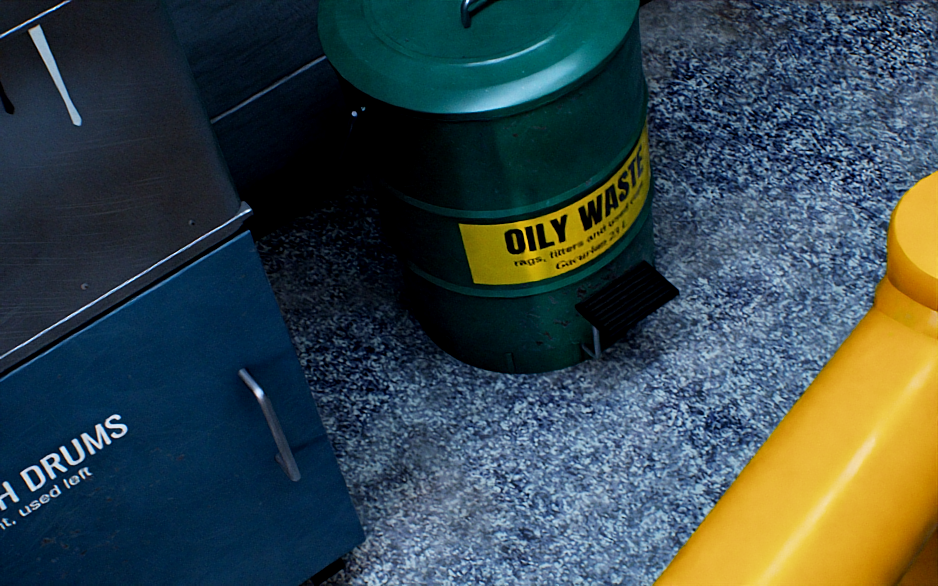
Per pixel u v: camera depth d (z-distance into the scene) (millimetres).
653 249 2118
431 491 2012
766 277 2138
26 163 1310
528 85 1732
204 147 1404
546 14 1776
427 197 1869
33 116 1288
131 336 1484
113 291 1439
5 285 1369
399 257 2031
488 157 1791
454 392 2097
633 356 2092
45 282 1391
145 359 1511
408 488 2020
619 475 1989
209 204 1445
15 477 1505
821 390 770
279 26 2110
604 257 1977
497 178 1817
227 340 1558
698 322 2109
